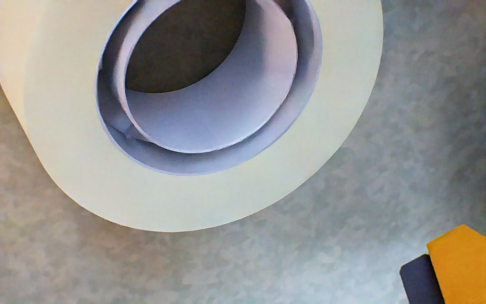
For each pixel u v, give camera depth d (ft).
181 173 0.630
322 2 0.611
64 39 0.569
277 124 0.646
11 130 0.657
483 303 0.187
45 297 0.718
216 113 0.654
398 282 0.818
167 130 0.637
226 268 0.758
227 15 0.671
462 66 0.749
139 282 0.738
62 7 0.560
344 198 0.765
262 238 0.757
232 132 0.638
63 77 0.578
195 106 0.663
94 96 0.589
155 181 0.626
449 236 0.222
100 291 0.731
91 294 0.729
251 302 0.779
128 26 0.591
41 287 0.713
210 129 0.644
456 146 0.779
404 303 0.830
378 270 0.806
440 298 0.207
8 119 0.653
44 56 0.569
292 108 0.643
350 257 0.791
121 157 0.611
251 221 0.747
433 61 0.739
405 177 0.776
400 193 0.781
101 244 0.714
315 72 0.631
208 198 0.643
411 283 0.217
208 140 0.636
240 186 0.647
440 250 0.218
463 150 0.783
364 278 0.805
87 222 0.703
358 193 0.768
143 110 0.648
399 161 0.767
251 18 0.665
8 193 0.675
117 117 0.636
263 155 0.643
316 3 0.610
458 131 0.773
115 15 0.572
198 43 0.673
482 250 0.207
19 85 0.579
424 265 0.220
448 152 0.779
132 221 0.633
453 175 0.790
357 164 0.756
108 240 0.715
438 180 0.787
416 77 0.740
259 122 0.634
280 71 0.636
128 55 0.585
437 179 0.786
